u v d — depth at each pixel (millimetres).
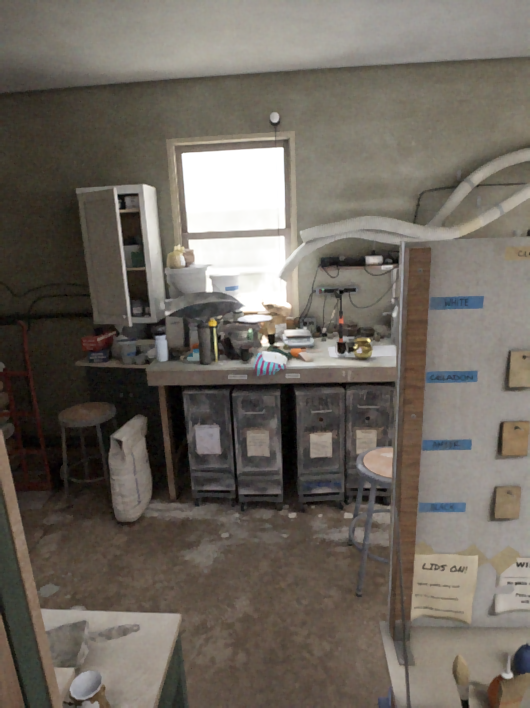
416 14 2214
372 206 3137
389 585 1024
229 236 3287
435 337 859
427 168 3049
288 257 3296
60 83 2978
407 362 836
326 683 1709
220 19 2190
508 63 2854
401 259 849
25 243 3373
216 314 2893
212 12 2116
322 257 3250
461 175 3045
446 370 874
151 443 3301
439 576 982
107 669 942
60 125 3140
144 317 3156
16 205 3305
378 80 2933
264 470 2736
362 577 2097
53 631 999
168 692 978
